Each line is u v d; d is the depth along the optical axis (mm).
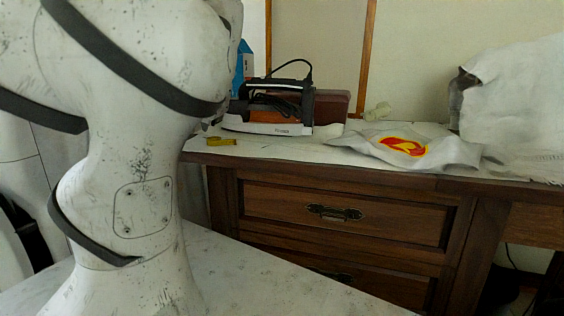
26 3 189
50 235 596
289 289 402
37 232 597
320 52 1046
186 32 184
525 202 471
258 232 695
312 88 734
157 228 266
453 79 797
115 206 234
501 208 504
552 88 621
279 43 1079
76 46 183
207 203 1068
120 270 255
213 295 392
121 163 218
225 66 215
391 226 581
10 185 521
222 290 400
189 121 227
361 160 582
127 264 256
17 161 515
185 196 920
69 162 612
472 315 593
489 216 515
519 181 488
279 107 720
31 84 199
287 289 402
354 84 1049
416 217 559
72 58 186
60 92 201
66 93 200
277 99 755
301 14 1021
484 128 687
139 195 242
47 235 595
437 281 593
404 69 1014
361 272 642
